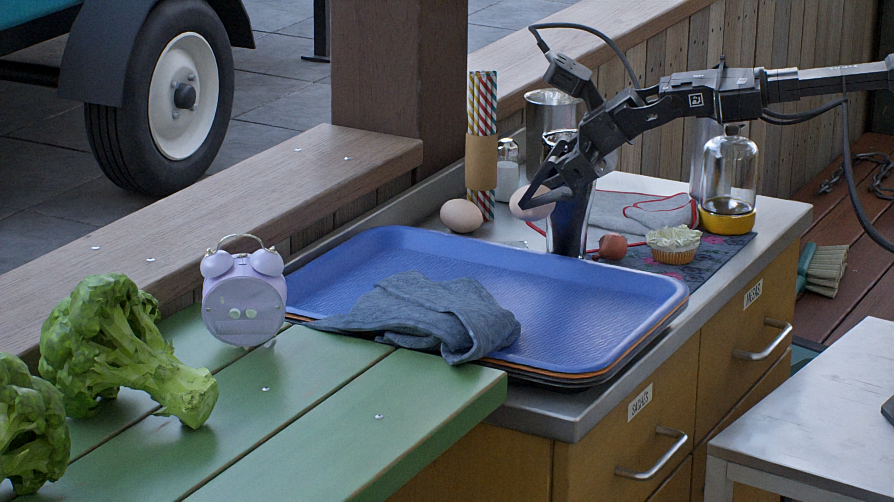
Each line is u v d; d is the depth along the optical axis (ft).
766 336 8.345
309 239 7.660
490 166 8.141
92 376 5.810
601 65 10.045
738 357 7.938
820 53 13.585
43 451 5.425
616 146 7.081
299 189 7.603
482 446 6.635
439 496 6.793
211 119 17.832
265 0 25.082
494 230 8.139
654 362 6.983
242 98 20.700
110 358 5.847
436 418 6.015
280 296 6.391
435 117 8.373
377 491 5.659
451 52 8.400
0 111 20.137
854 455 7.016
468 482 6.712
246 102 20.555
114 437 5.867
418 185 8.180
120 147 16.737
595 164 6.971
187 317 6.771
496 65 9.428
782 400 7.459
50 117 19.986
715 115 6.942
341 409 6.070
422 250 7.691
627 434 6.977
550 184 7.335
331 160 7.961
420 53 8.150
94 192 17.682
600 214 8.324
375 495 5.652
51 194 17.622
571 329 6.961
